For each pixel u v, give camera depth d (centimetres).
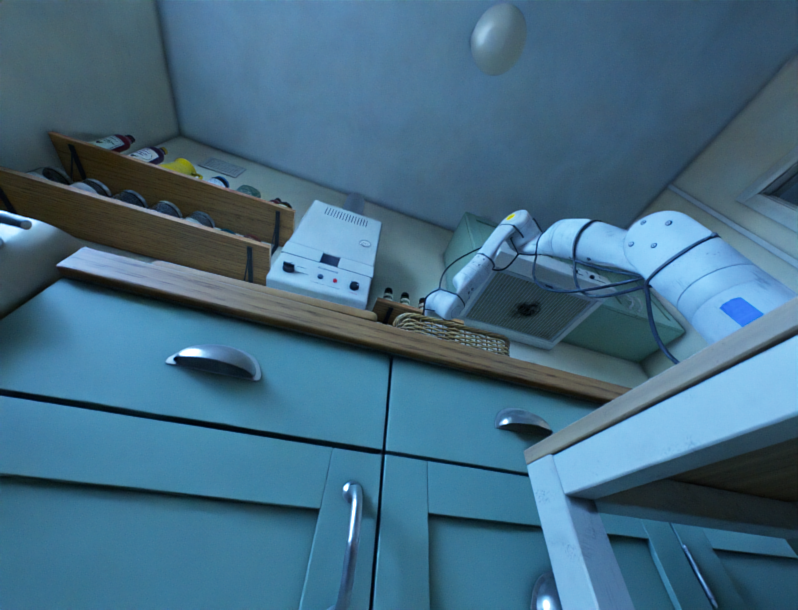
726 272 35.2
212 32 147.8
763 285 32.5
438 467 36.2
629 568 36.5
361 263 117.9
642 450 22.1
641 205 204.0
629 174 190.0
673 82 156.9
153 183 122.0
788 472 31.9
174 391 32.0
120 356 32.6
